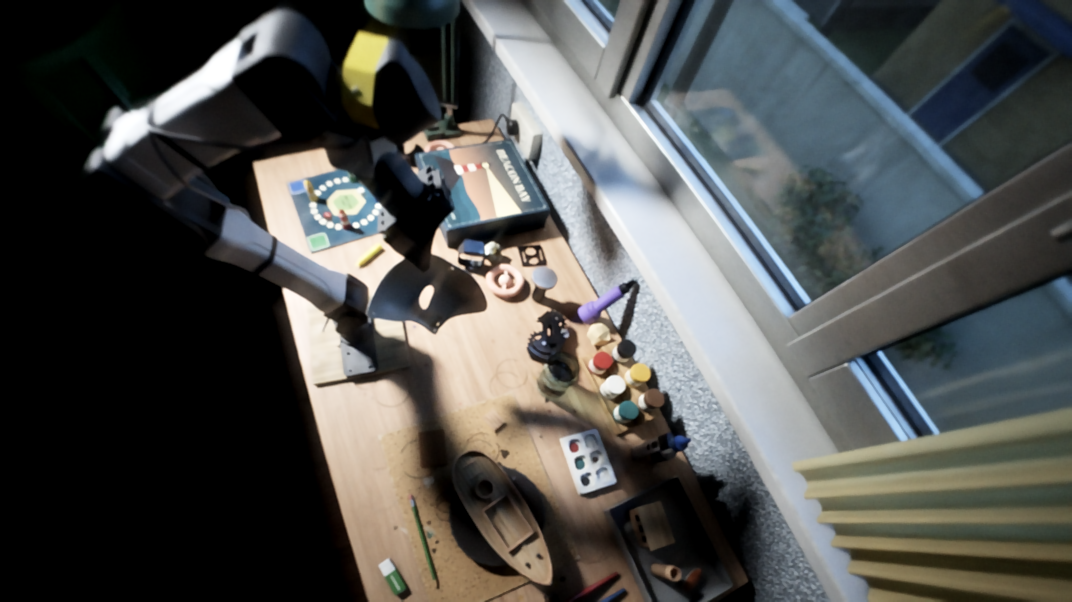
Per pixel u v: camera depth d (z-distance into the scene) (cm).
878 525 40.5
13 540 116.3
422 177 42.2
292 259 51.0
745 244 57.9
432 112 32.4
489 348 77.4
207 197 38.4
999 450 28.8
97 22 84.8
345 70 29.1
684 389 70.3
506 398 73.8
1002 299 33.3
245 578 121.5
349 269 80.1
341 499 64.4
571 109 72.1
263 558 124.2
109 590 115.3
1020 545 28.5
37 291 146.5
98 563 117.4
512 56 76.3
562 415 74.2
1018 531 29.2
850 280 44.1
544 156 87.5
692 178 61.8
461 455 62.3
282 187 85.9
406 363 73.2
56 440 128.4
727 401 54.2
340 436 68.0
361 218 84.7
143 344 144.3
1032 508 27.4
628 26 58.2
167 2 220.8
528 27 81.1
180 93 29.4
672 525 69.0
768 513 60.3
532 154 89.2
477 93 109.4
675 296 58.7
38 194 162.4
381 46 29.2
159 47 205.3
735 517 68.4
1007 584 29.6
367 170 36.2
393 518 64.3
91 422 132.0
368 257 80.4
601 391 75.4
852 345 44.6
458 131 97.2
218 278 157.9
